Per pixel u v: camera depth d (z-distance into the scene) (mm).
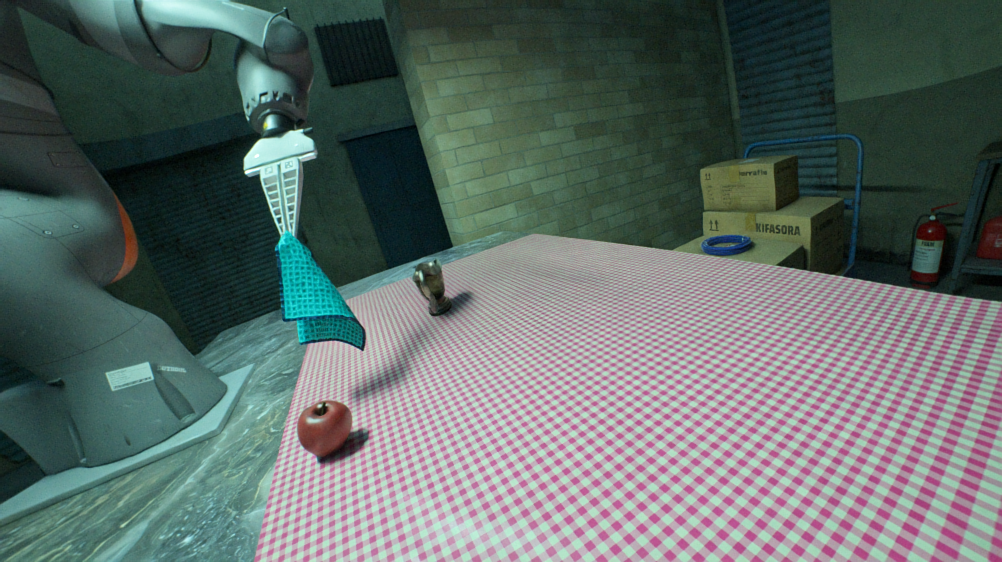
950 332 323
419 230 5436
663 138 2378
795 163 1380
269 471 396
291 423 494
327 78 4380
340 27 4255
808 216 1181
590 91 2010
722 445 295
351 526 299
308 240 4712
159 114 3498
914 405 259
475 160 1759
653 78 2233
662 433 328
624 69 2101
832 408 291
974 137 1537
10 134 397
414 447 392
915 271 1744
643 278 714
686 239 2701
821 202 1307
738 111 2670
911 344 327
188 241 3922
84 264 440
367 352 691
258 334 1043
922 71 1602
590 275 808
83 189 458
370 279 1406
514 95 1787
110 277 497
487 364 537
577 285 767
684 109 2433
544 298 741
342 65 4409
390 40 4662
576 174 2076
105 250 470
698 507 247
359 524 300
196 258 4013
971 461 205
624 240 2369
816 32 1936
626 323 554
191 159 3760
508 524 275
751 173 1351
